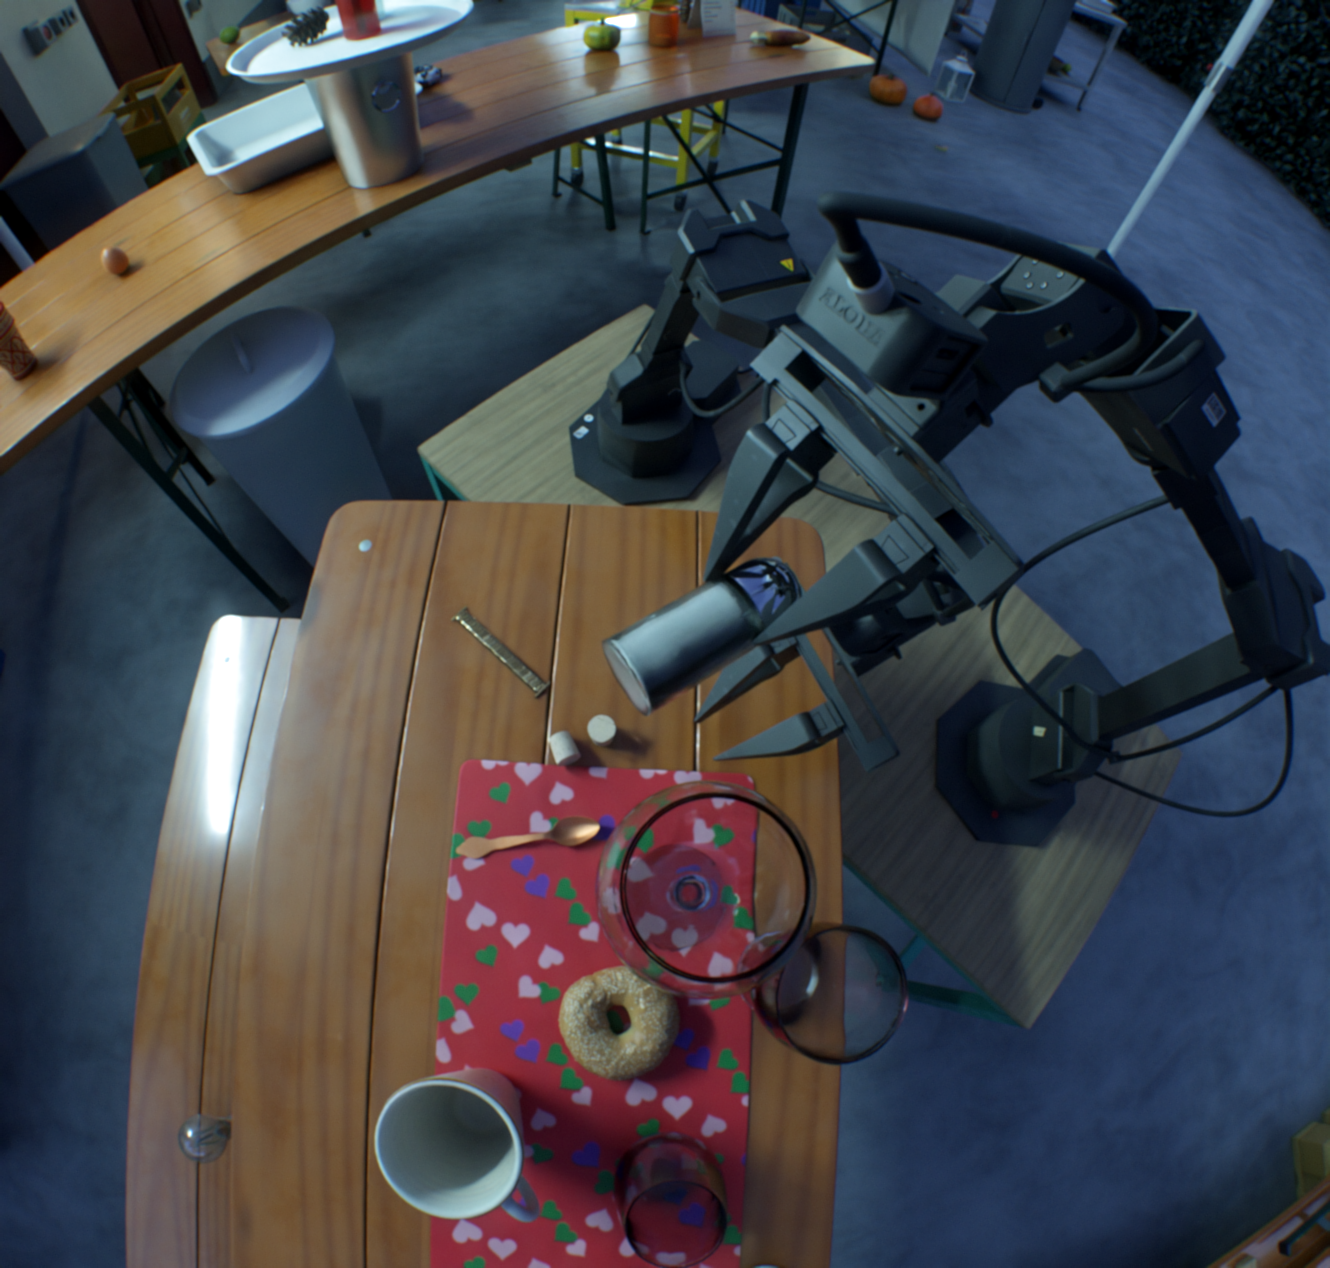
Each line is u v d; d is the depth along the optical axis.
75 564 1.430
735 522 0.291
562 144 0.941
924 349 0.157
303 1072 0.421
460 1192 0.325
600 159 1.739
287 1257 0.358
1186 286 2.226
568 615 0.575
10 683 1.292
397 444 1.587
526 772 0.521
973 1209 0.977
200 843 0.759
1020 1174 1.001
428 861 0.491
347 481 1.163
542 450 0.873
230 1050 0.662
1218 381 0.200
